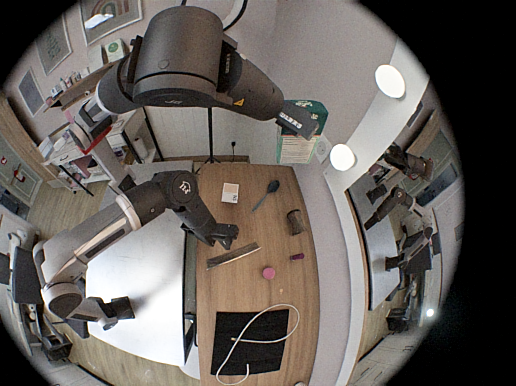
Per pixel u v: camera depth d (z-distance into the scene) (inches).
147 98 2.61
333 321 9.99
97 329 10.69
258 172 23.91
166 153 58.65
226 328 13.14
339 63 6.68
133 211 6.34
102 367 17.02
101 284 14.59
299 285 15.50
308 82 14.19
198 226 10.83
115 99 3.02
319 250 16.90
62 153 27.29
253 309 14.41
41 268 2.60
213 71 2.35
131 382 16.72
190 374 15.82
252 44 20.40
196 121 45.21
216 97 3.25
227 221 19.87
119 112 4.03
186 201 8.96
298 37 10.08
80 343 20.65
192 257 46.13
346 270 10.91
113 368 18.94
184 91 2.36
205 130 49.10
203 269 16.88
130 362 23.47
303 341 11.24
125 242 17.96
